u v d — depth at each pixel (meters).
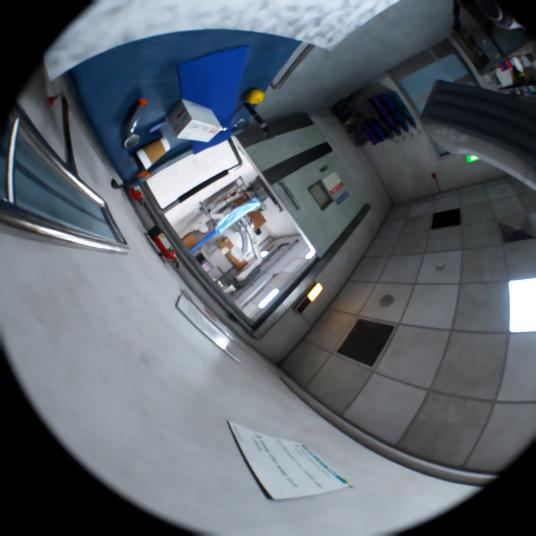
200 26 0.115
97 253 0.260
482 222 1.661
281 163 2.361
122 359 0.142
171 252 1.238
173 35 0.108
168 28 0.082
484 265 1.255
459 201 2.404
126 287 0.330
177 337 0.419
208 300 1.724
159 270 0.862
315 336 2.197
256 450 0.165
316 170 2.709
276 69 0.390
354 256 3.059
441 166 2.741
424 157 2.908
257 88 0.429
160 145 0.351
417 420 0.629
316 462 0.194
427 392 0.792
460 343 0.920
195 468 0.058
